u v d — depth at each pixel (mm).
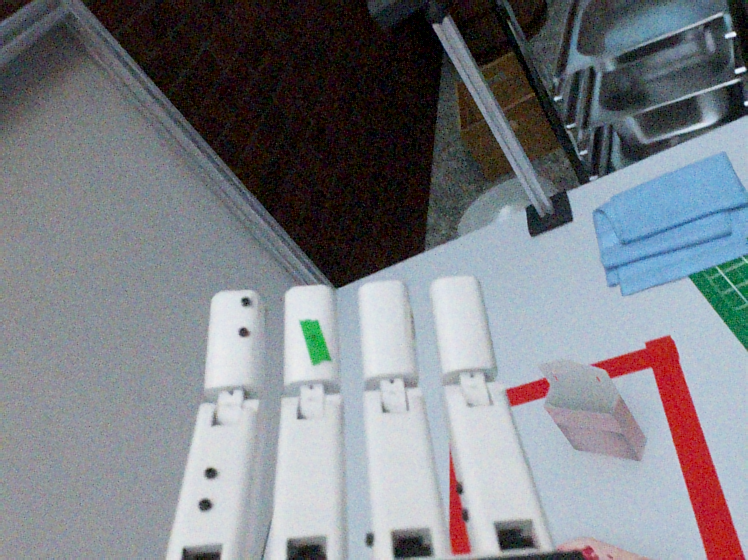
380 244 2018
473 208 2122
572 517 556
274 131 1688
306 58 2018
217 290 834
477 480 129
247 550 124
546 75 2722
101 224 704
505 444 136
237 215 928
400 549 121
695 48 1530
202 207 870
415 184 2486
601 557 494
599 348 665
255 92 1673
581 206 840
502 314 784
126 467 621
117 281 695
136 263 728
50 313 610
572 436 580
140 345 691
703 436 540
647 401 592
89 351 632
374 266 1927
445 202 2475
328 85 2094
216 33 1607
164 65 1379
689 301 641
